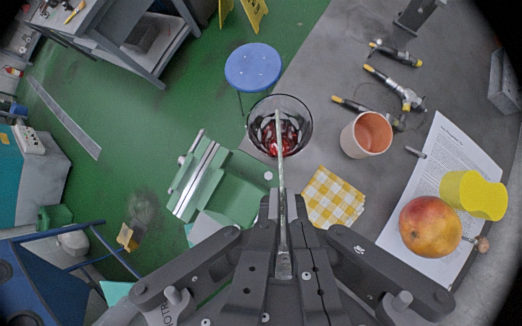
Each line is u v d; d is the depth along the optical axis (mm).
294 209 99
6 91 2016
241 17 1278
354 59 350
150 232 1384
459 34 286
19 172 1034
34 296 554
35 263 727
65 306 676
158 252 1369
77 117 1615
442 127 309
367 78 345
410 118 326
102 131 1516
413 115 325
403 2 319
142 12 833
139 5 785
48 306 573
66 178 1632
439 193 308
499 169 268
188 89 1342
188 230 1306
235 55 811
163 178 1365
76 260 1437
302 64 372
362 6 343
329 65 361
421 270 312
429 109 316
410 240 263
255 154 388
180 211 282
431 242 224
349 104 338
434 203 239
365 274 61
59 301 668
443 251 215
